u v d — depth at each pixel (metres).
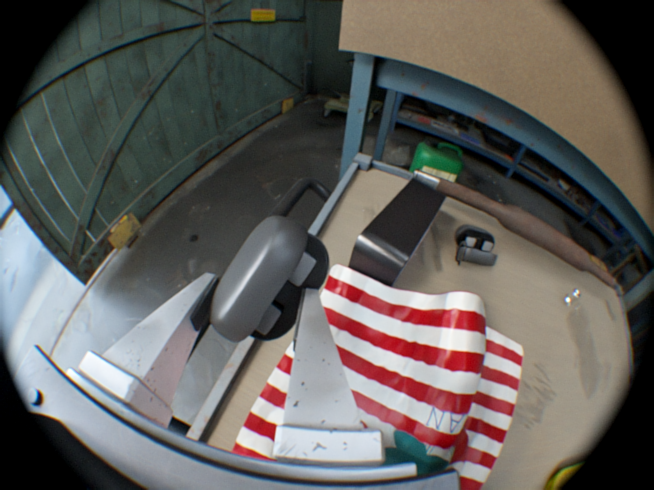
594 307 0.240
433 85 0.344
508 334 0.226
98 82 0.480
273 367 0.202
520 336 0.223
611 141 0.154
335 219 0.328
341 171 0.567
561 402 0.149
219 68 1.106
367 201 0.357
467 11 0.177
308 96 2.444
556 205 1.592
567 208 1.615
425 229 0.223
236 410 0.170
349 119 0.455
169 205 1.165
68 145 0.483
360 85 0.388
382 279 0.221
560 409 0.142
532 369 0.191
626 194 0.176
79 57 0.309
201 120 1.208
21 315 0.505
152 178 1.043
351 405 0.062
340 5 1.548
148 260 0.927
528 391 0.173
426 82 0.346
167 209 1.144
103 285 0.803
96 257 0.792
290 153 1.537
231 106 1.394
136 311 0.763
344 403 0.063
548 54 0.150
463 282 0.274
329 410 0.060
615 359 0.155
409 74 0.348
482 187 1.515
